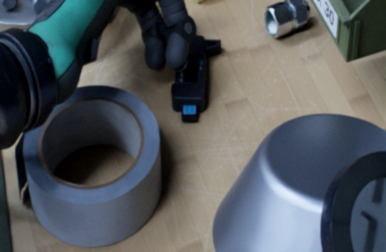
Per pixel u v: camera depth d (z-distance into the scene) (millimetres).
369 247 659
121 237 773
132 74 889
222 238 724
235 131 845
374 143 727
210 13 938
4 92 670
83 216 749
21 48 699
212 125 849
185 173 817
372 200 666
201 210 793
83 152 833
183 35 842
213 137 841
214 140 839
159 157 780
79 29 745
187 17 848
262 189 697
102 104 808
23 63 696
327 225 654
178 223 785
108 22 857
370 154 669
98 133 830
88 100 806
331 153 716
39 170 761
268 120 852
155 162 767
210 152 831
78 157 830
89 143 836
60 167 823
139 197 761
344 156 713
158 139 778
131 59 901
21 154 791
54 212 757
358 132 739
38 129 787
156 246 772
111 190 747
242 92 873
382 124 846
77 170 821
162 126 850
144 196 766
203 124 850
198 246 771
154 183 776
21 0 936
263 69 890
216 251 726
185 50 842
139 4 857
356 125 746
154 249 770
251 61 897
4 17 922
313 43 910
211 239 775
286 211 679
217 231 735
